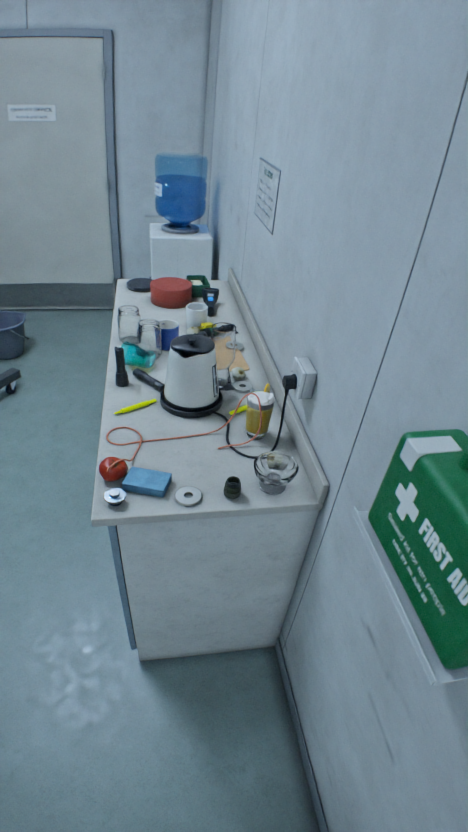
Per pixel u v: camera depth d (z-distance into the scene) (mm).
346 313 955
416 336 705
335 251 996
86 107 2882
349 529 984
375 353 838
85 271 3615
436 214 635
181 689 1508
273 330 1531
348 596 999
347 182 915
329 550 1105
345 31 860
